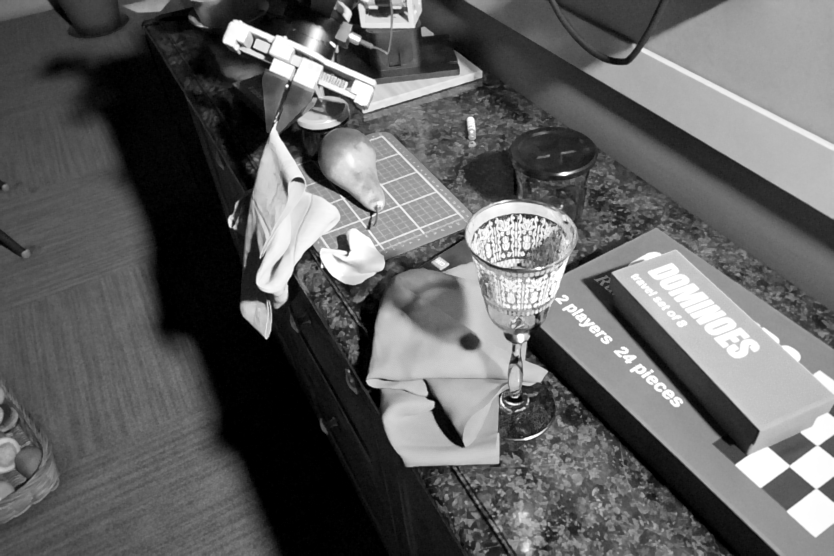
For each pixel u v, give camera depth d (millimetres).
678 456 489
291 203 733
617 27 750
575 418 568
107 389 1674
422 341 600
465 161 859
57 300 1925
